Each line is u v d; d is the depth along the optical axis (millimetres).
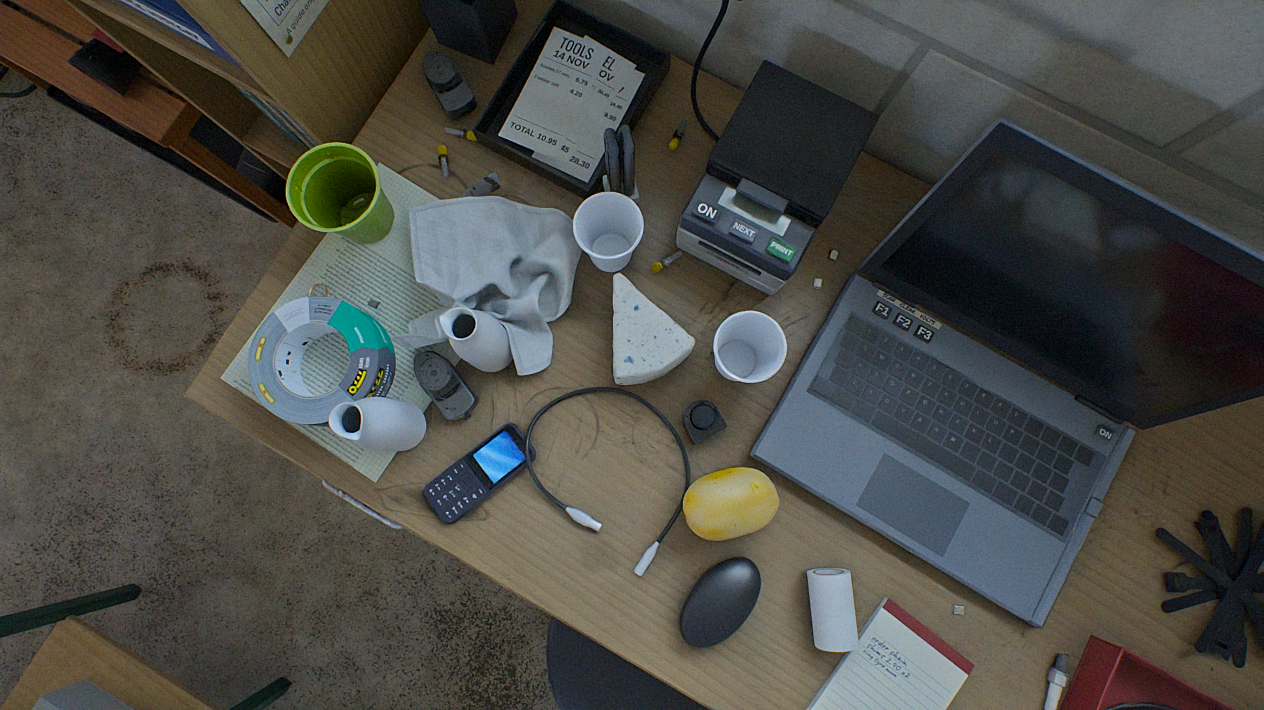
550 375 676
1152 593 640
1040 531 631
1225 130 492
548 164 708
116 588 1305
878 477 639
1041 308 579
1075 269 526
